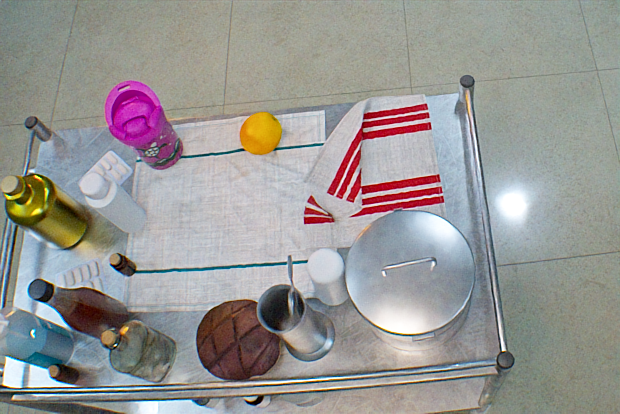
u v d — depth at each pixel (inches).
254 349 34.57
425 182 41.45
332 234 39.67
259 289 38.03
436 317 32.01
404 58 86.50
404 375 34.22
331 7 90.70
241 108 82.85
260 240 39.54
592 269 72.64
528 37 88.13
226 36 88.39
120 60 86.57
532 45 87.50
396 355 36.26
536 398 65.81
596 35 88.30
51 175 41.57
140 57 86.79
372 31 88.66
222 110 82.72
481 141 80.56
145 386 33.52
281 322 34.47
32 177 36.22
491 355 36.25
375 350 36.39
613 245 73.98
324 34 88.45
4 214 75.35
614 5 90.82
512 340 68.85
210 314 35.71
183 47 87.55
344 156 41.86
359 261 33.39
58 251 38.98
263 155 42.33
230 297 37.76
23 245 39.11
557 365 67.48
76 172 41.70
